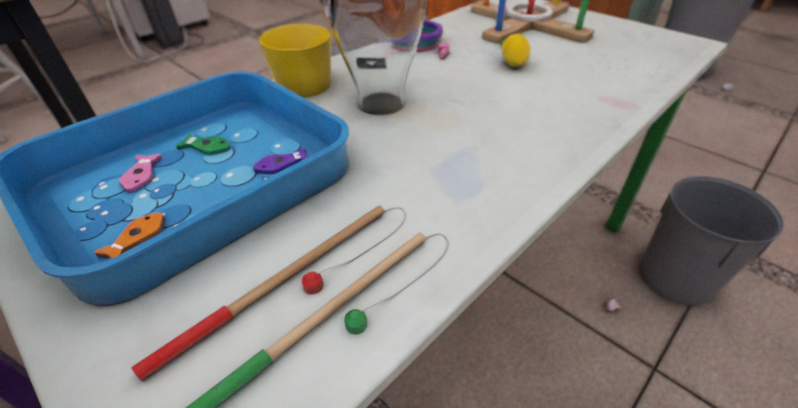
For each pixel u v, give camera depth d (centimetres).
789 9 289.2
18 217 44.1
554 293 115.3
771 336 105.6
